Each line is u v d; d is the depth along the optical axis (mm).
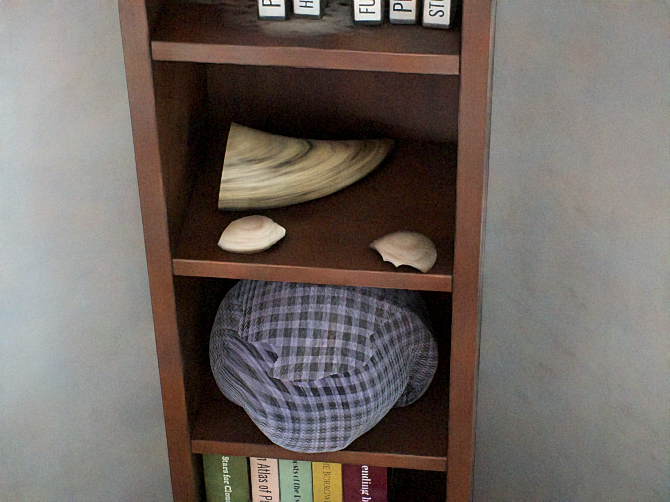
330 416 1258
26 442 1500
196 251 1215
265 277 1209
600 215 1437
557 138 1441
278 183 1218
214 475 1369
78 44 1317
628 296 1451
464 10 1051
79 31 1311
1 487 1508
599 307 1491
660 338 1440
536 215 1510
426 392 1358
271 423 1266
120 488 1612
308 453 1315
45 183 1365
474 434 1409
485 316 1645
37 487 1538
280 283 1285
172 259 1209
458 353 1228
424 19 1096
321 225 1235
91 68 1337
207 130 1318
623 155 1381
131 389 1553
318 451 1286
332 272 1199
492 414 1709
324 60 1089
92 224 1420
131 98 1122
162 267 1210
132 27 1087
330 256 1208
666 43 1287
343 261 1203
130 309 1500
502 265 1586
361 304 1269
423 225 1233
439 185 1270
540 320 1572
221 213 1249
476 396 1393
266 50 1089
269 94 1305
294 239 1223
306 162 1226
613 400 1531
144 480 1629
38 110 1324
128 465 1603
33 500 1543
